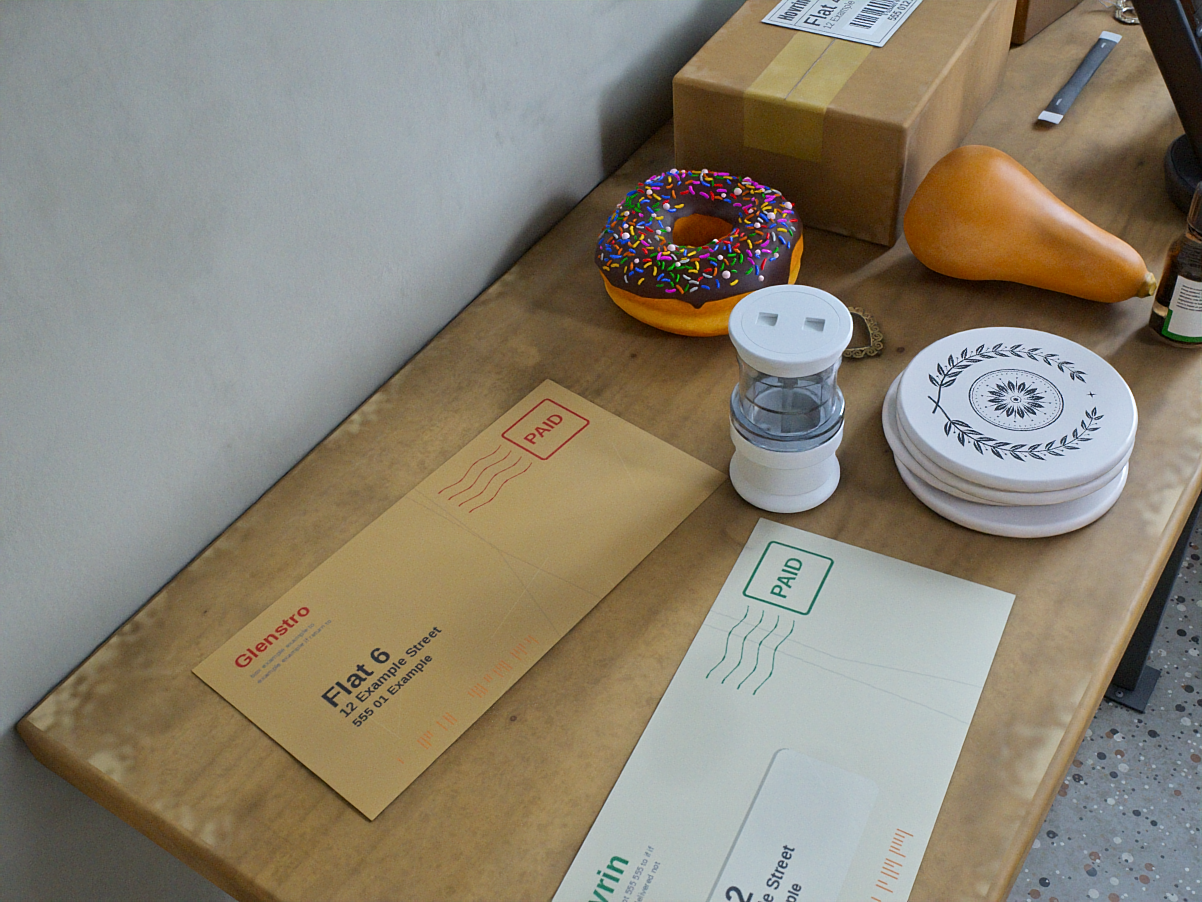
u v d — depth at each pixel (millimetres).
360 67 586
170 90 503
